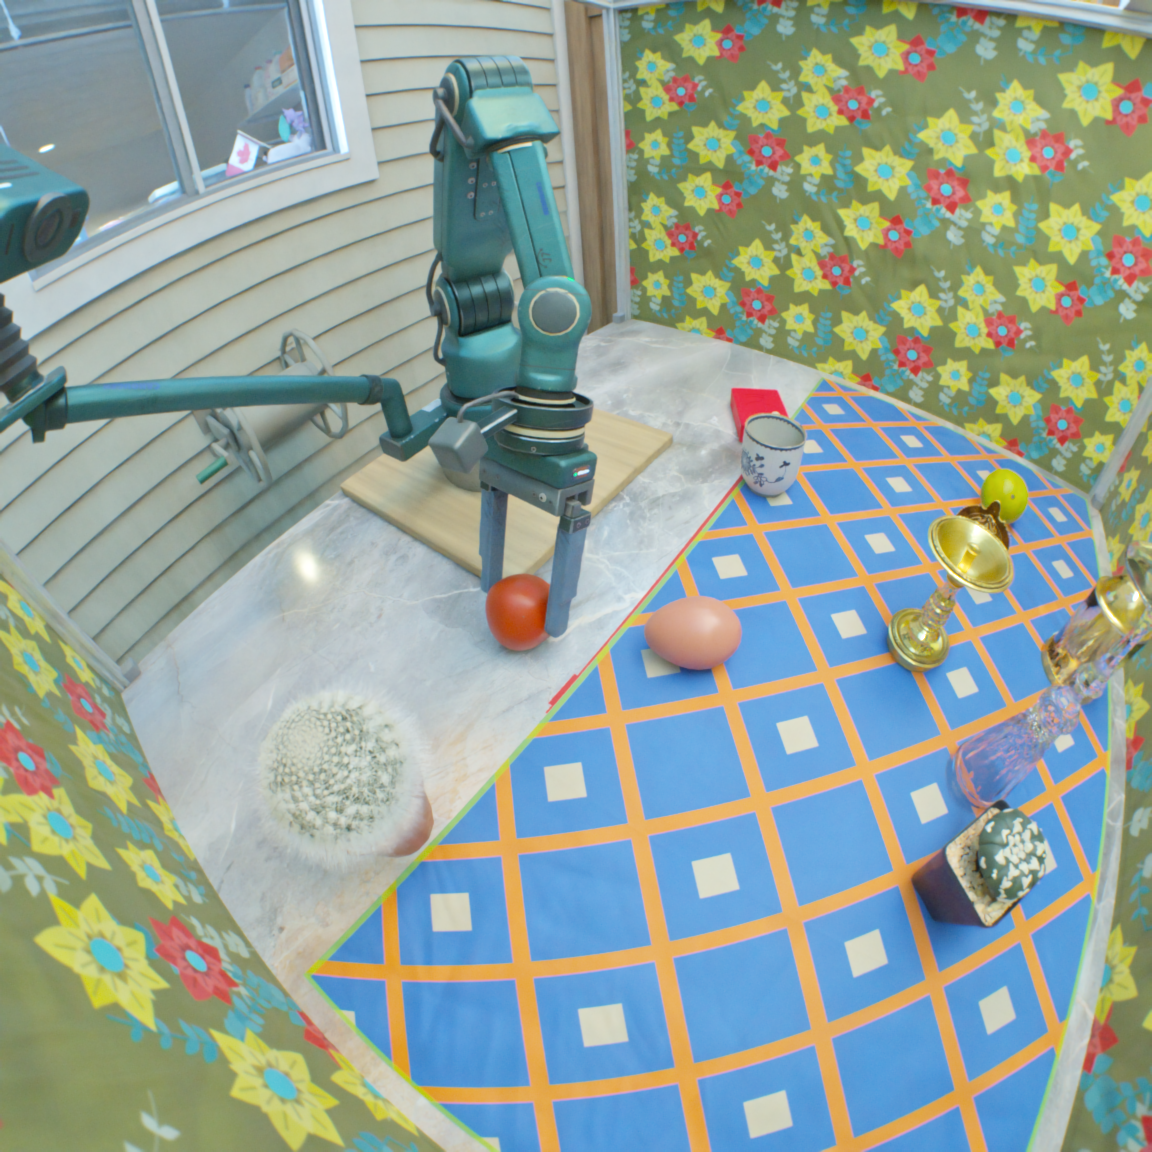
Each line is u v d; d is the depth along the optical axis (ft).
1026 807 0.977
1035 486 1.886
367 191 3.720
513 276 5.786
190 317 3.044
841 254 2.077
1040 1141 0.409
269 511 4.590
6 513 2.272
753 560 1.664
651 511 1.855
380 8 2.524
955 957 0.771
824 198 1.918
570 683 1.407
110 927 0.493
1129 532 1.401
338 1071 0.657
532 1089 0.704
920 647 1.301
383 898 1.011
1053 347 1.603
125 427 2.977
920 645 1.300
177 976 0.546
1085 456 1.761
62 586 2.884
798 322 2.501
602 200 5.778
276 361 3.964
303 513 4.969
